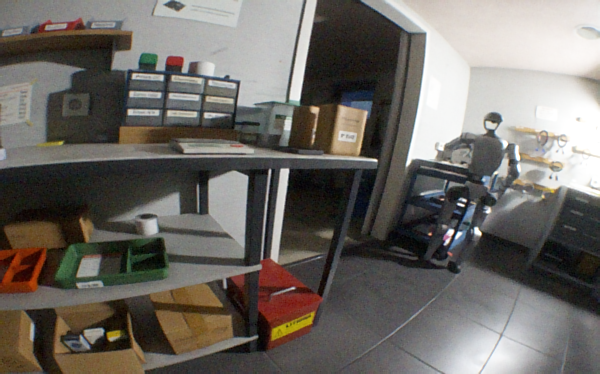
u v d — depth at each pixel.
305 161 0.488
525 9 0.610
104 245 0.482
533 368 0.500
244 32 0.687
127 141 0.513
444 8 0.974
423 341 0.813
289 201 2.773
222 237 0.689
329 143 0.597
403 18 1.130
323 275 0.803
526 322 0.835
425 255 1.535
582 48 0.638
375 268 1.453
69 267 0.386
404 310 1.039
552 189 1.488
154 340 0.576
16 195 0.446
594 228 0.972
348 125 0.605
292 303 0.744
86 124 0.535
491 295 1.134
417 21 1.162
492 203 1.234
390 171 1.765
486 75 1.796
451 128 1.991
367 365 0.693
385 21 1.378
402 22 1.192
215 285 0.941
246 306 0.626
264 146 0.651
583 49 0.640
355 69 2.878
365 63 2.555
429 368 0.652
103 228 0.616
